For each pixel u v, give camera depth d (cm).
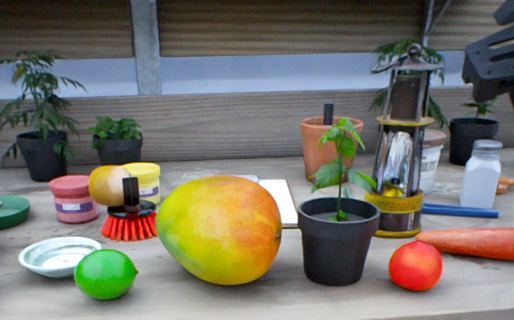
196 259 54.2
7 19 100.4
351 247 56.3
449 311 54.4
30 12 100.3
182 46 106.2
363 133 112.2
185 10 103.1
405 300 56.5
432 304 55.7
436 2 107.7
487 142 79.3
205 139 108.9
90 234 74.6
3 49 102.7
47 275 60.6
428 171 85.8
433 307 55.1
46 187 94.8
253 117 107.9
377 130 112.2
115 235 74.1
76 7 100.8
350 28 108.2
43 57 92.9
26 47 103.0
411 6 107.5
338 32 108.3
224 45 107.0
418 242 56.9
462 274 61.8
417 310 54.6
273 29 106.6
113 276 54.2
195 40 105.9
